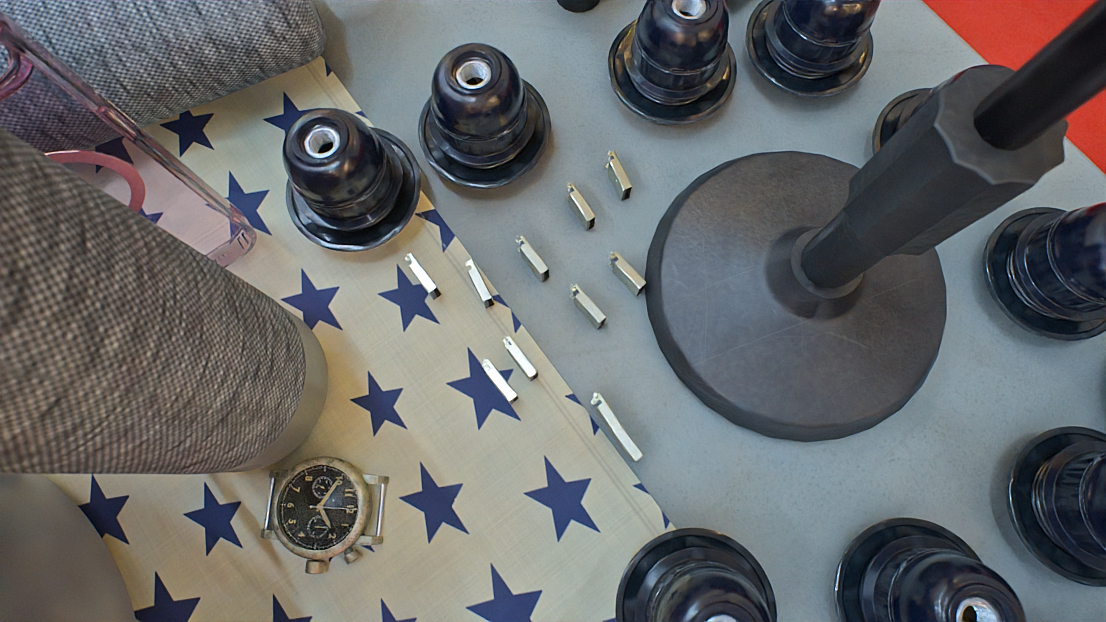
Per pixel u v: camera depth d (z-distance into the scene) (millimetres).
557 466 261
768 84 307
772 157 278
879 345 252
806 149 298
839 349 250
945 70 308
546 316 278
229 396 185
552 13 318
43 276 114
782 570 251
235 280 203
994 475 259
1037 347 273
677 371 264
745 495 258
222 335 177
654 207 291
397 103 306
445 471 261
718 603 195
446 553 253
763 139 299
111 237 135
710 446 263
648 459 262
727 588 199
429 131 286
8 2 234
